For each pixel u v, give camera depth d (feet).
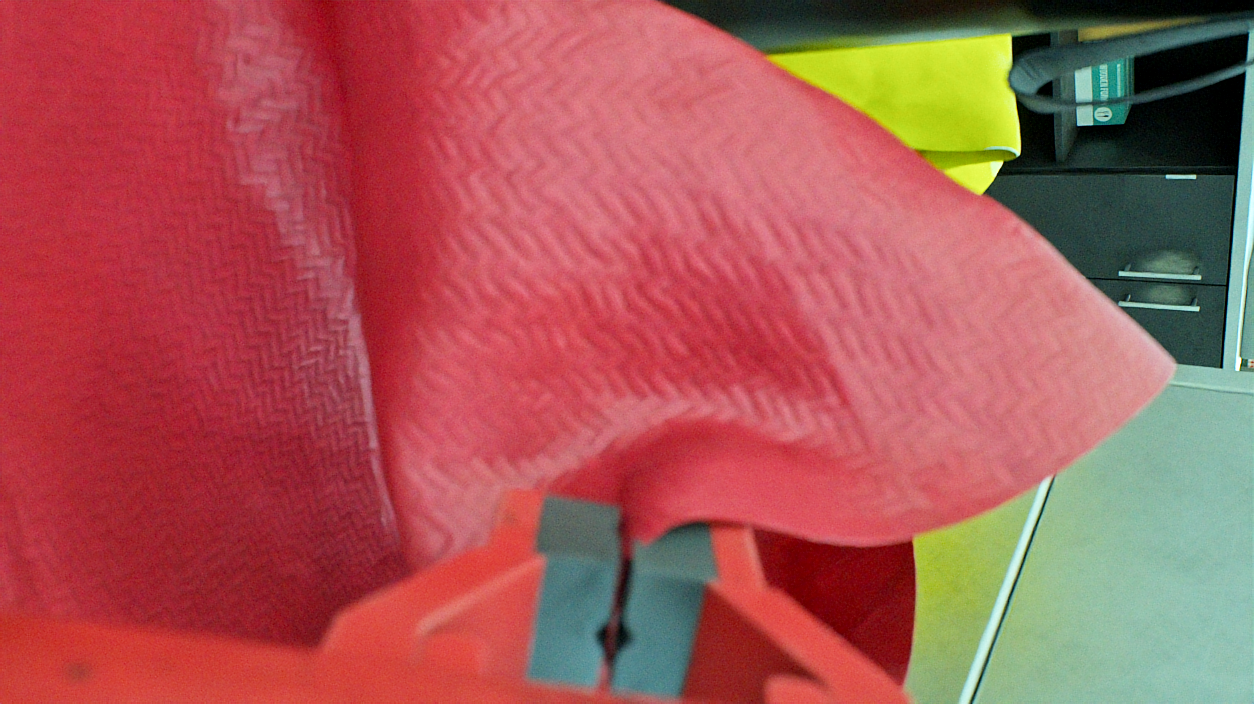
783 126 0.440
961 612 1.119
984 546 1.186
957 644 1.087
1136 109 8.014
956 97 0.987
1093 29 7.450
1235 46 8.029
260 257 0.643
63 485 0.486
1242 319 7.659
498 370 0.440
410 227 0.450
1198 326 7.764
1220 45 8.084
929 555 1.200
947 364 0.452
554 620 0.336
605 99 0.436
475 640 0.269
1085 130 7.982
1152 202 7.329
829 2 0.614
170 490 0.575
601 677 0.393
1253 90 6.452
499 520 0.344
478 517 0.445
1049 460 0.448
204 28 0.579
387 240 0.462
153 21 0.552
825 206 0.436
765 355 0.460
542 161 0.430
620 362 0.462
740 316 0.453
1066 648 1.043
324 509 0.708
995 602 1.117
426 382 0.437
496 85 0.442
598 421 0.467
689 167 0.432
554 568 0.329
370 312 0.479
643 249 0.436
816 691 0.273
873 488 0.435
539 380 0.450
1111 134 7.802
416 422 0.442
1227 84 7.901
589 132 0.432
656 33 0.450
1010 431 0.450
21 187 0.482
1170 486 1.176
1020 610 1.098
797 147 0.438
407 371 0.443
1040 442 0.450
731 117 0.438
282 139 0.623
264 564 0.639
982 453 0.447
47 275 0.501
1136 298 7.901
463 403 0.441
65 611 0.467
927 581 1.169
